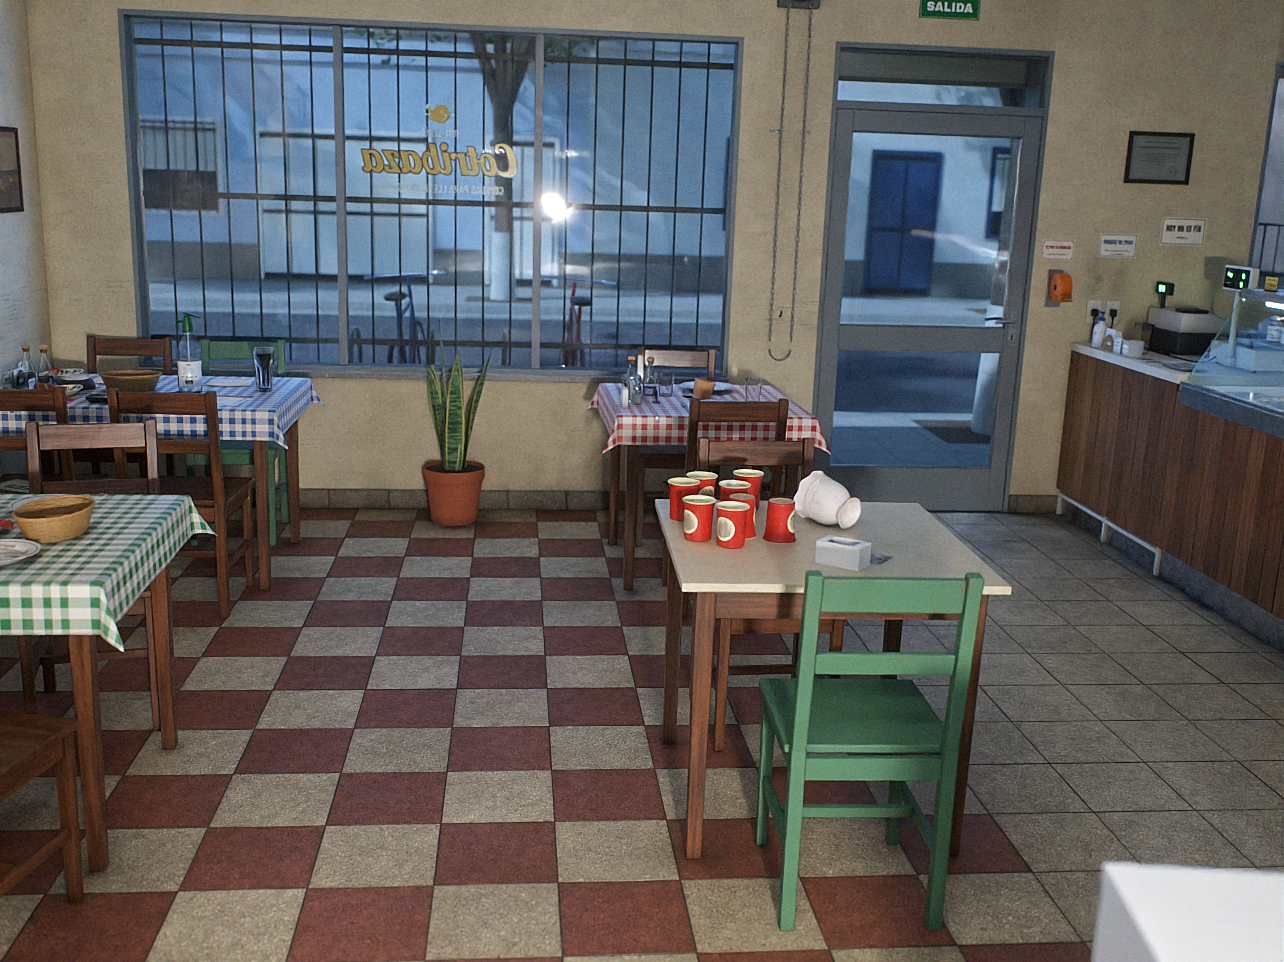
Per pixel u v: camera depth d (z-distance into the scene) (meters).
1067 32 6.190
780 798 3.535
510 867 3.137
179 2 5.780
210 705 4.015
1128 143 6.341
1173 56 6.267
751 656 4.585
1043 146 6.306
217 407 4.925
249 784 3.512
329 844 3.215
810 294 6.374
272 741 3.779
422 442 6.363
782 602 3.065
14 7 5.590
